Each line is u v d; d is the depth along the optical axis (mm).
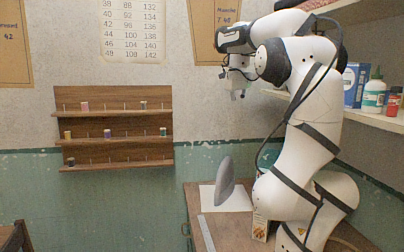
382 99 611
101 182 1234
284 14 581
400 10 686
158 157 1241
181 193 1327
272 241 879
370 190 883
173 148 1257
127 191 1270
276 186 519
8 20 1000
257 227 869
